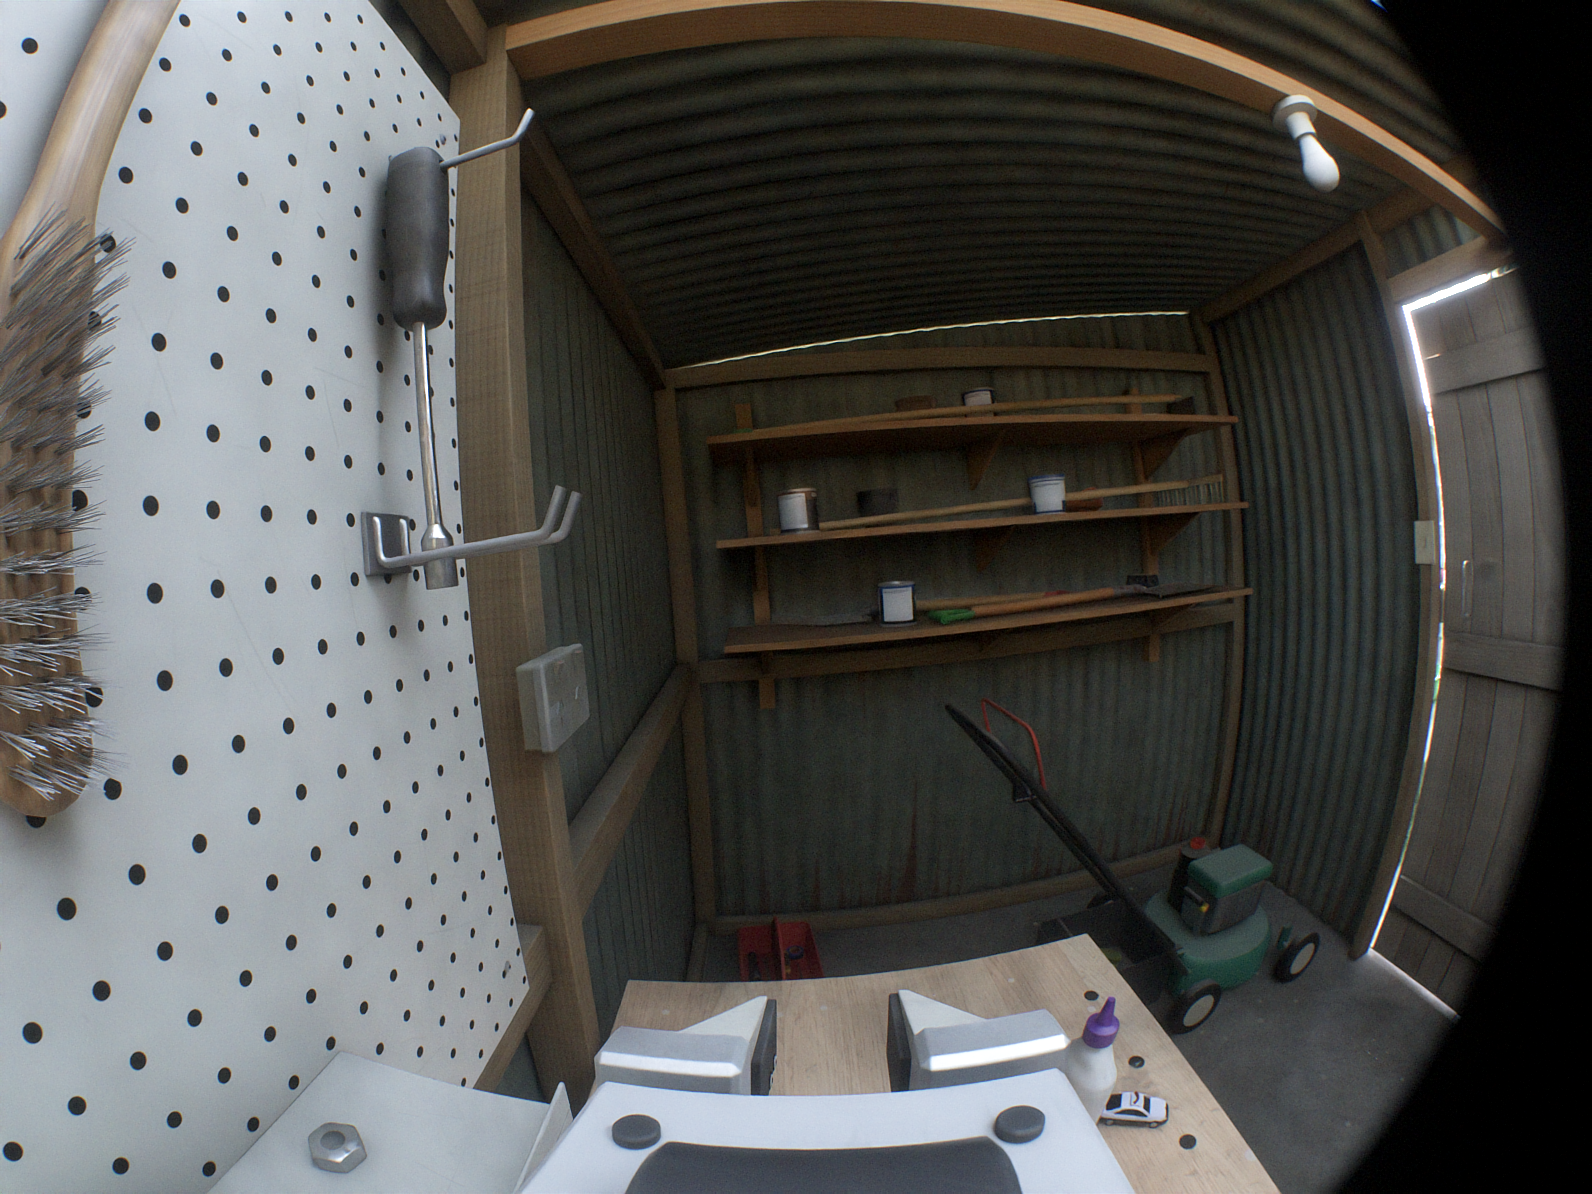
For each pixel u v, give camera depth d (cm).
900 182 92.2
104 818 10.3
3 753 6.8
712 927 192.9
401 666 26.1
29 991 6.3
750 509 186.2
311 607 20.3
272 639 18.0
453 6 39.2
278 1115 12.1
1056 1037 5.3
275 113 16.2
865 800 187.0
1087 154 75.7
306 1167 10.2
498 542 23.1
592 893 66.0
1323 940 76.2
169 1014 10.1
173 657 13.6
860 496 169.0
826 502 187.4
